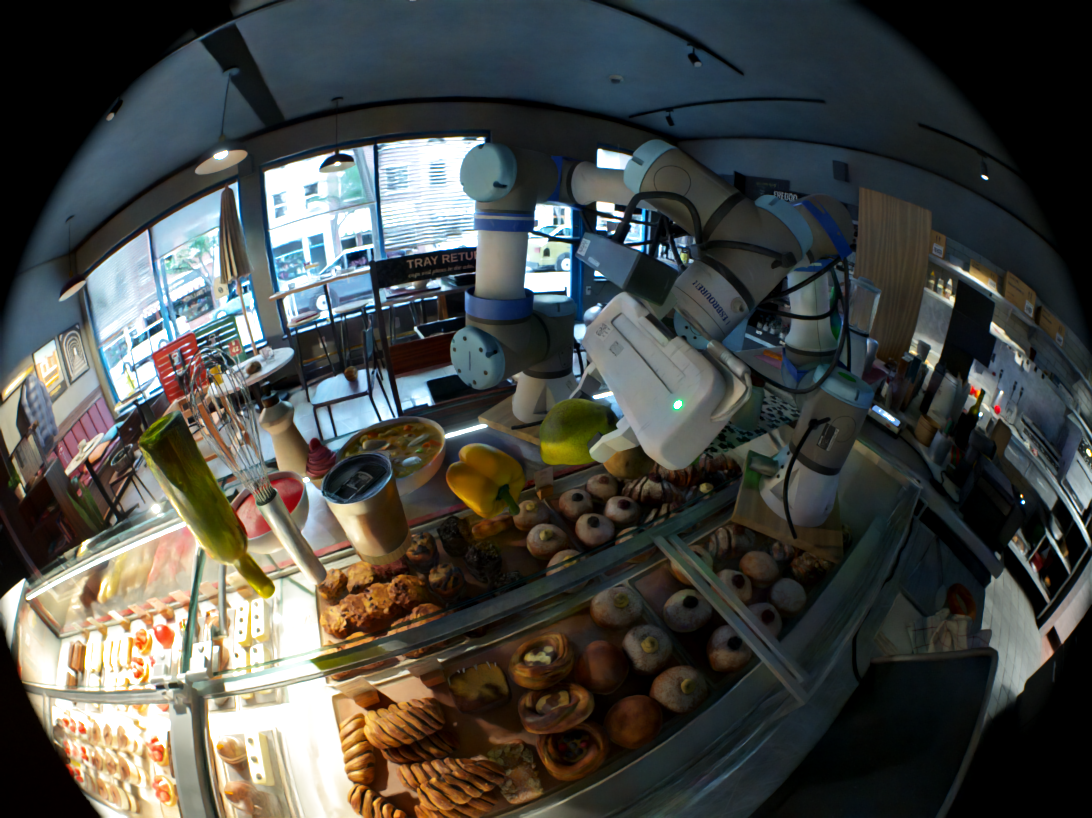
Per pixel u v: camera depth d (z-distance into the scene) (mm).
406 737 364
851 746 194
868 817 88
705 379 206
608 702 471
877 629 343
